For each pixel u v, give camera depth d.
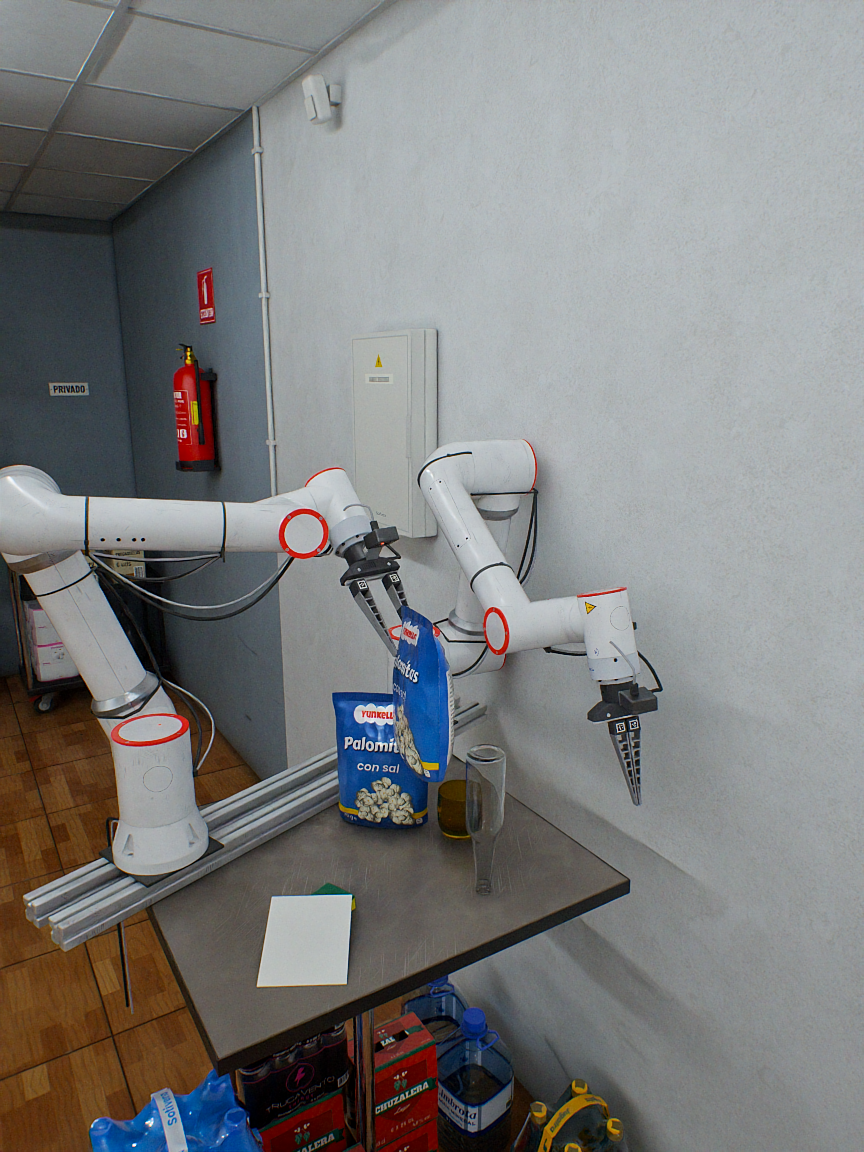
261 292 2.835
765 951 1.341
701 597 1.357
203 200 3.226
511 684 1.860
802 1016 1.296
